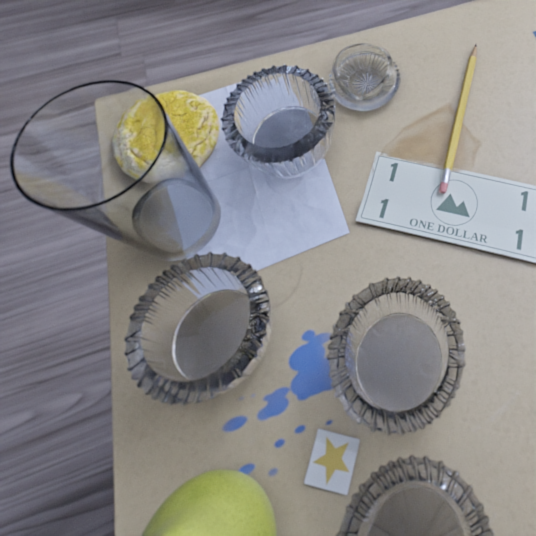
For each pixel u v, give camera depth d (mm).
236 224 525
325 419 455
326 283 501
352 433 451
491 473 440
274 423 454
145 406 461
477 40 623
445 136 567
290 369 471
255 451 446
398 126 573
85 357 1329
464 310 491
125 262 511
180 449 448
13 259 1431
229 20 1767
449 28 631
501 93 591
